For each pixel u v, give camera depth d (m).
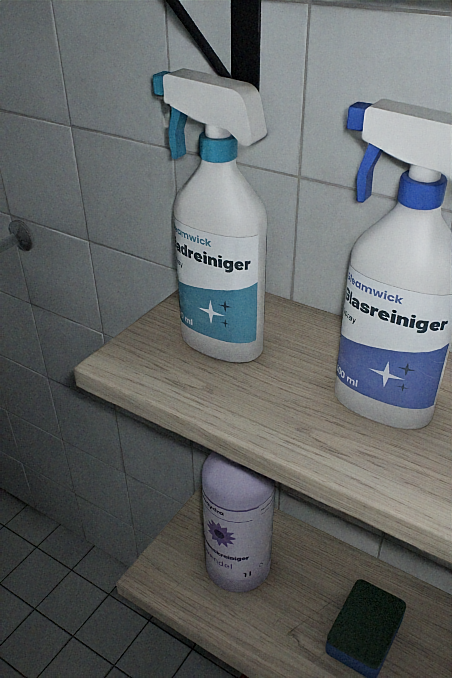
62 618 1.221
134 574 0.826
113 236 0.807
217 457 0.717
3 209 0.910
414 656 0.735
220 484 0.700
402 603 0.755
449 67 0.490
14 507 1.439
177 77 0.487
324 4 0.519
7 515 1.421
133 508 1.162
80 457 1.175
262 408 0.554
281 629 0.764
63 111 0.743
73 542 1.361
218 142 0.496
